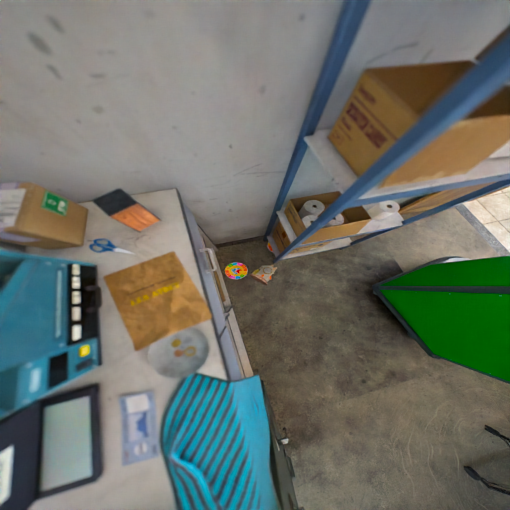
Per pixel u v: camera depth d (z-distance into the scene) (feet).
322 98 0.966
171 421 0.909
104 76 0.748
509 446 2.632
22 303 0.741
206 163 1.373
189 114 0.979
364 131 0.934
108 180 1.329
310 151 1.494
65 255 1.234
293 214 2.128
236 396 0.982
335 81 0.892
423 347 2.915
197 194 1.764
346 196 1.012
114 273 1.194
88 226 1.324
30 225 0.961
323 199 2.291
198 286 1.184
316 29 0.746
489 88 0.442
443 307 2.276
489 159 1.180
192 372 0.944
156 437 0.891
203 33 0.687
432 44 0.895
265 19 0.686
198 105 0.943
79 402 0.892
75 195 1.410
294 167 1.530
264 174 1.675
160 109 0.922
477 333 2.068
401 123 0.759
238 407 0.960
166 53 0.720
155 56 0.722
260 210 2.491
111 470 0.844
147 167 1.286
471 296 1.914
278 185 1.928
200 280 1.199
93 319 1.047
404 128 0.754
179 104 0.918
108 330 1.067
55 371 0.767
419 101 1.074
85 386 0.962
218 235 3.193
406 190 1.073
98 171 1.227
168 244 1.291
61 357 0.807
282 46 0.777
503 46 0.387
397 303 2.987
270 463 1.594
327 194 2.162
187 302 1.138
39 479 0.790
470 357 2.312
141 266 1.218
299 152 1.355
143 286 1.168
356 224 2.033
